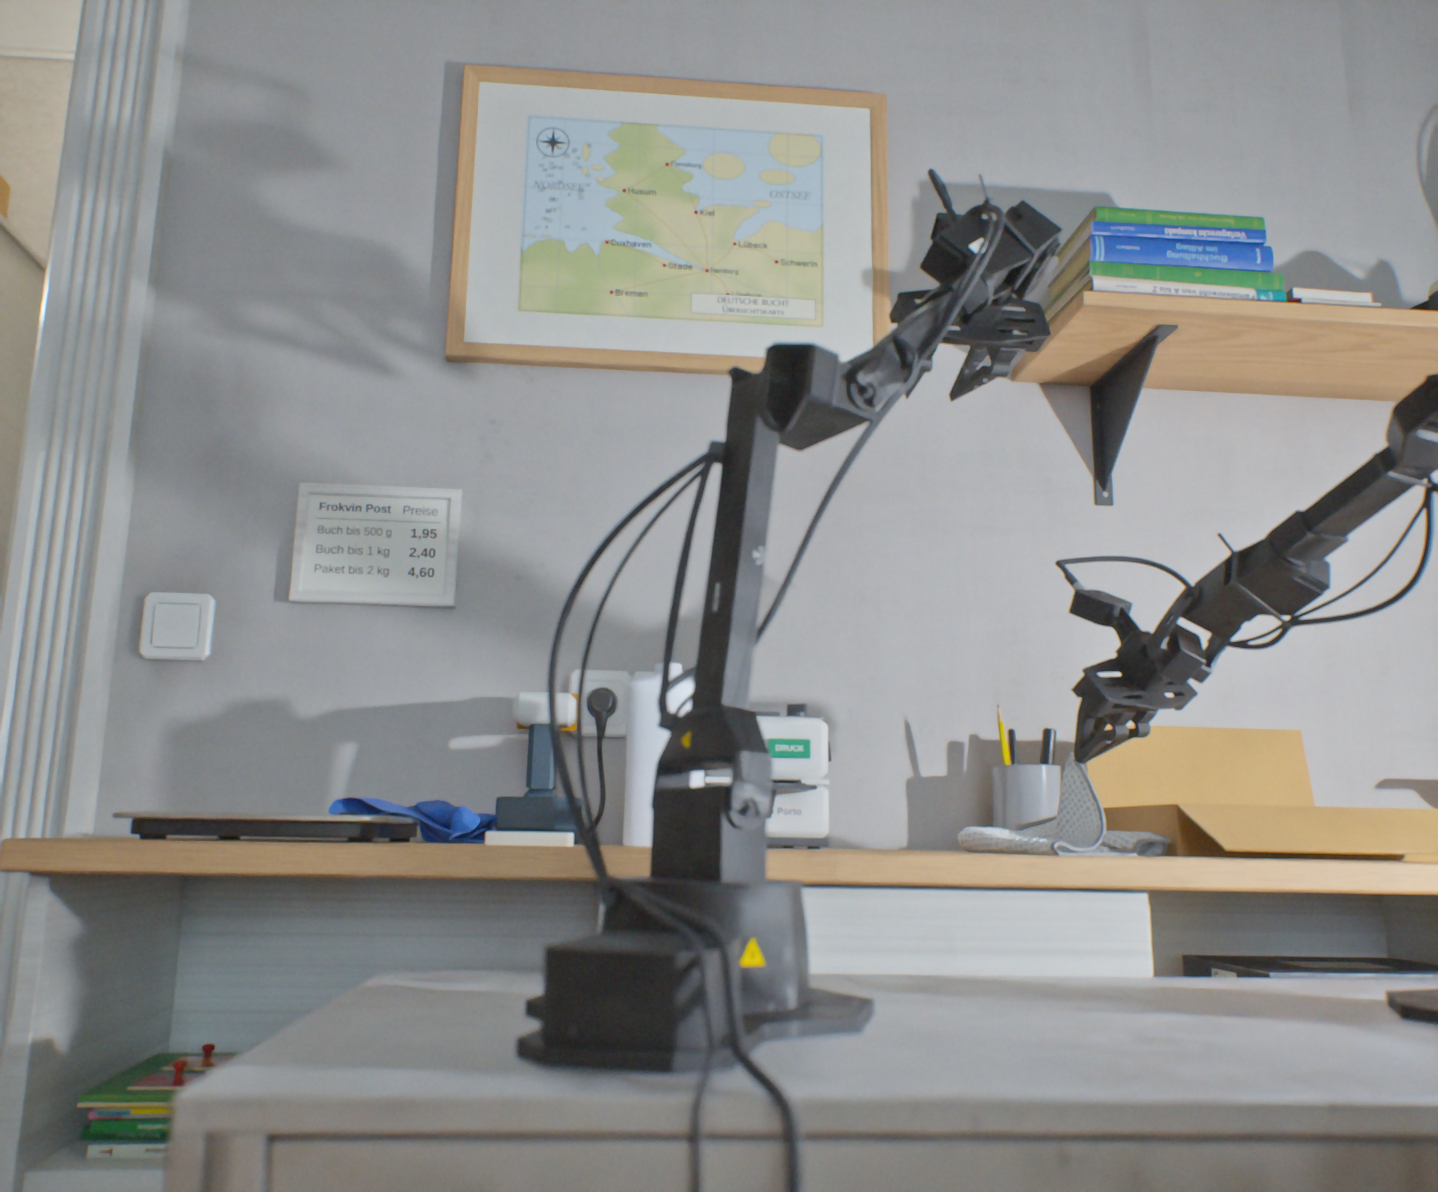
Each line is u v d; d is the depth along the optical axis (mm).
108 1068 1167
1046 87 1713
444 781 1450
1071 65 1724
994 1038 679
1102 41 1736
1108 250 1448
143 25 1592
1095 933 1075
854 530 1558
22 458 1463
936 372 1612
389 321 1557
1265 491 1621
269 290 1551
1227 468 1622
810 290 1602
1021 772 1395
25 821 1383
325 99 1610
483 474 1529
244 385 1523
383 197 1590
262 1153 497
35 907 1019
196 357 1525
